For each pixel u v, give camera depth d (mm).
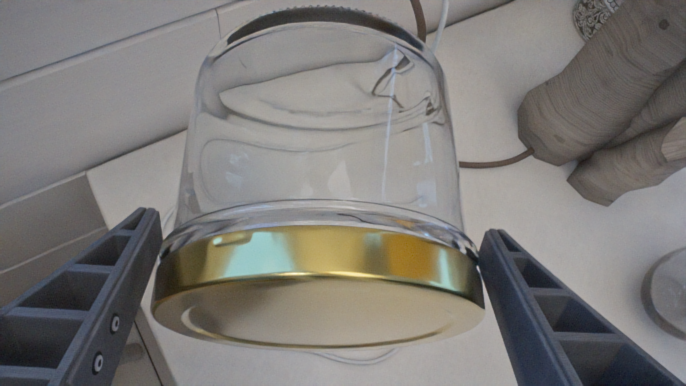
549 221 440
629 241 446
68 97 309
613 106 369
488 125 462
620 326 419
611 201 443
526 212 440
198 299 103
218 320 123
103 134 367
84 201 450
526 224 436
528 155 452
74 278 101
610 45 343
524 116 455
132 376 863
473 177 443
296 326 128
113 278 99
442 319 123
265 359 369
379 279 92
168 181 401
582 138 410
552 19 515
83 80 302
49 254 519
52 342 92
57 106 311
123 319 101
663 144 351
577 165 463
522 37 501
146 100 355
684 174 479
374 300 106
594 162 431
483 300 113
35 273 547
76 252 553
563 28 514
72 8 249
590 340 96
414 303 108
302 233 94
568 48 506
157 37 301
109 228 383
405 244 97
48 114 314
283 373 368
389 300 106
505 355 397
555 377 90
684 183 475
